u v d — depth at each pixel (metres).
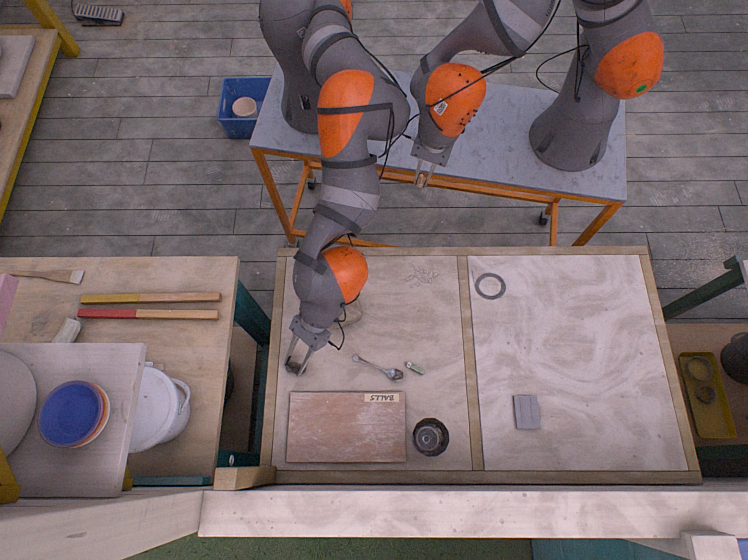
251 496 0.945
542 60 2.735
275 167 2.486
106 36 2.859
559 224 2.335
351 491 0.946
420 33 2.829
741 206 2.357
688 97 2.618
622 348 1.296
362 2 2.935
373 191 1.041
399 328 1.327
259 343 1.931
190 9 2.934
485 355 1.294
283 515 0.931
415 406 1.247
